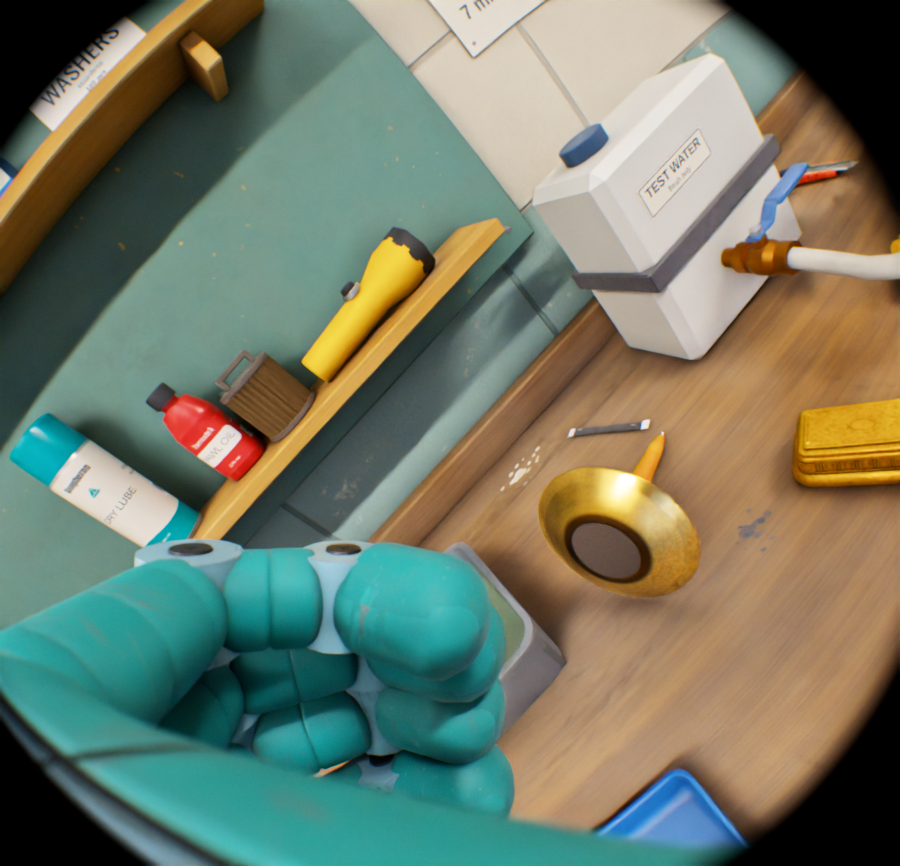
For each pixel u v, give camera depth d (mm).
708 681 313
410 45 490
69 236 425
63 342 454
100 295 454
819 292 451
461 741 81
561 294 656
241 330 514
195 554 66
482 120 545
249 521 587
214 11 340
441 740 82
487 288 617
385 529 655
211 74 365
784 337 452
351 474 637
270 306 516
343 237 518
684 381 519
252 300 508
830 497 328
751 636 311
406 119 498
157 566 58
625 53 571
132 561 552
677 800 270
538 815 329
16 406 455
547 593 468
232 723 70
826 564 302
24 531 495
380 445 638
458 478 661
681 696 319
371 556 71
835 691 248
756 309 504
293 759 85
